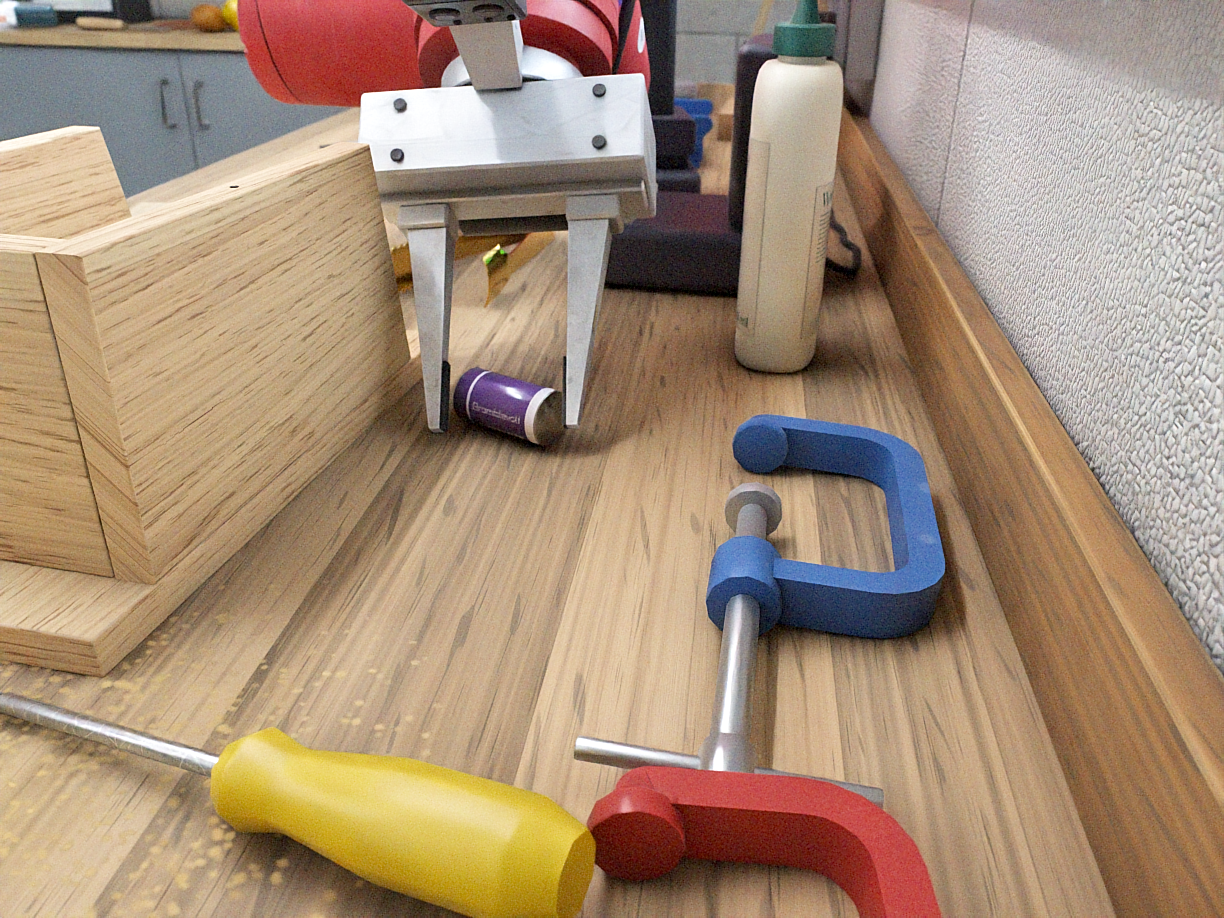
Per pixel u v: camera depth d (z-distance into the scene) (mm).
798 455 437
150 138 2477
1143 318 291
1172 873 212
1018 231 427
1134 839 231
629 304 643
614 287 674
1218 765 202
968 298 470
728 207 644
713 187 958
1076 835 262
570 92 453
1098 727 257
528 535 391
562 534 392
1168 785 217
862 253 759
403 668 318
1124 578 262
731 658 297
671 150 818
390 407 496
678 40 2637
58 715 283
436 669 318
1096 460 320
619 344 579
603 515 405
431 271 468
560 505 412
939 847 258
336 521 398
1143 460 284
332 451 441
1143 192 298
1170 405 270
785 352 534
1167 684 224
